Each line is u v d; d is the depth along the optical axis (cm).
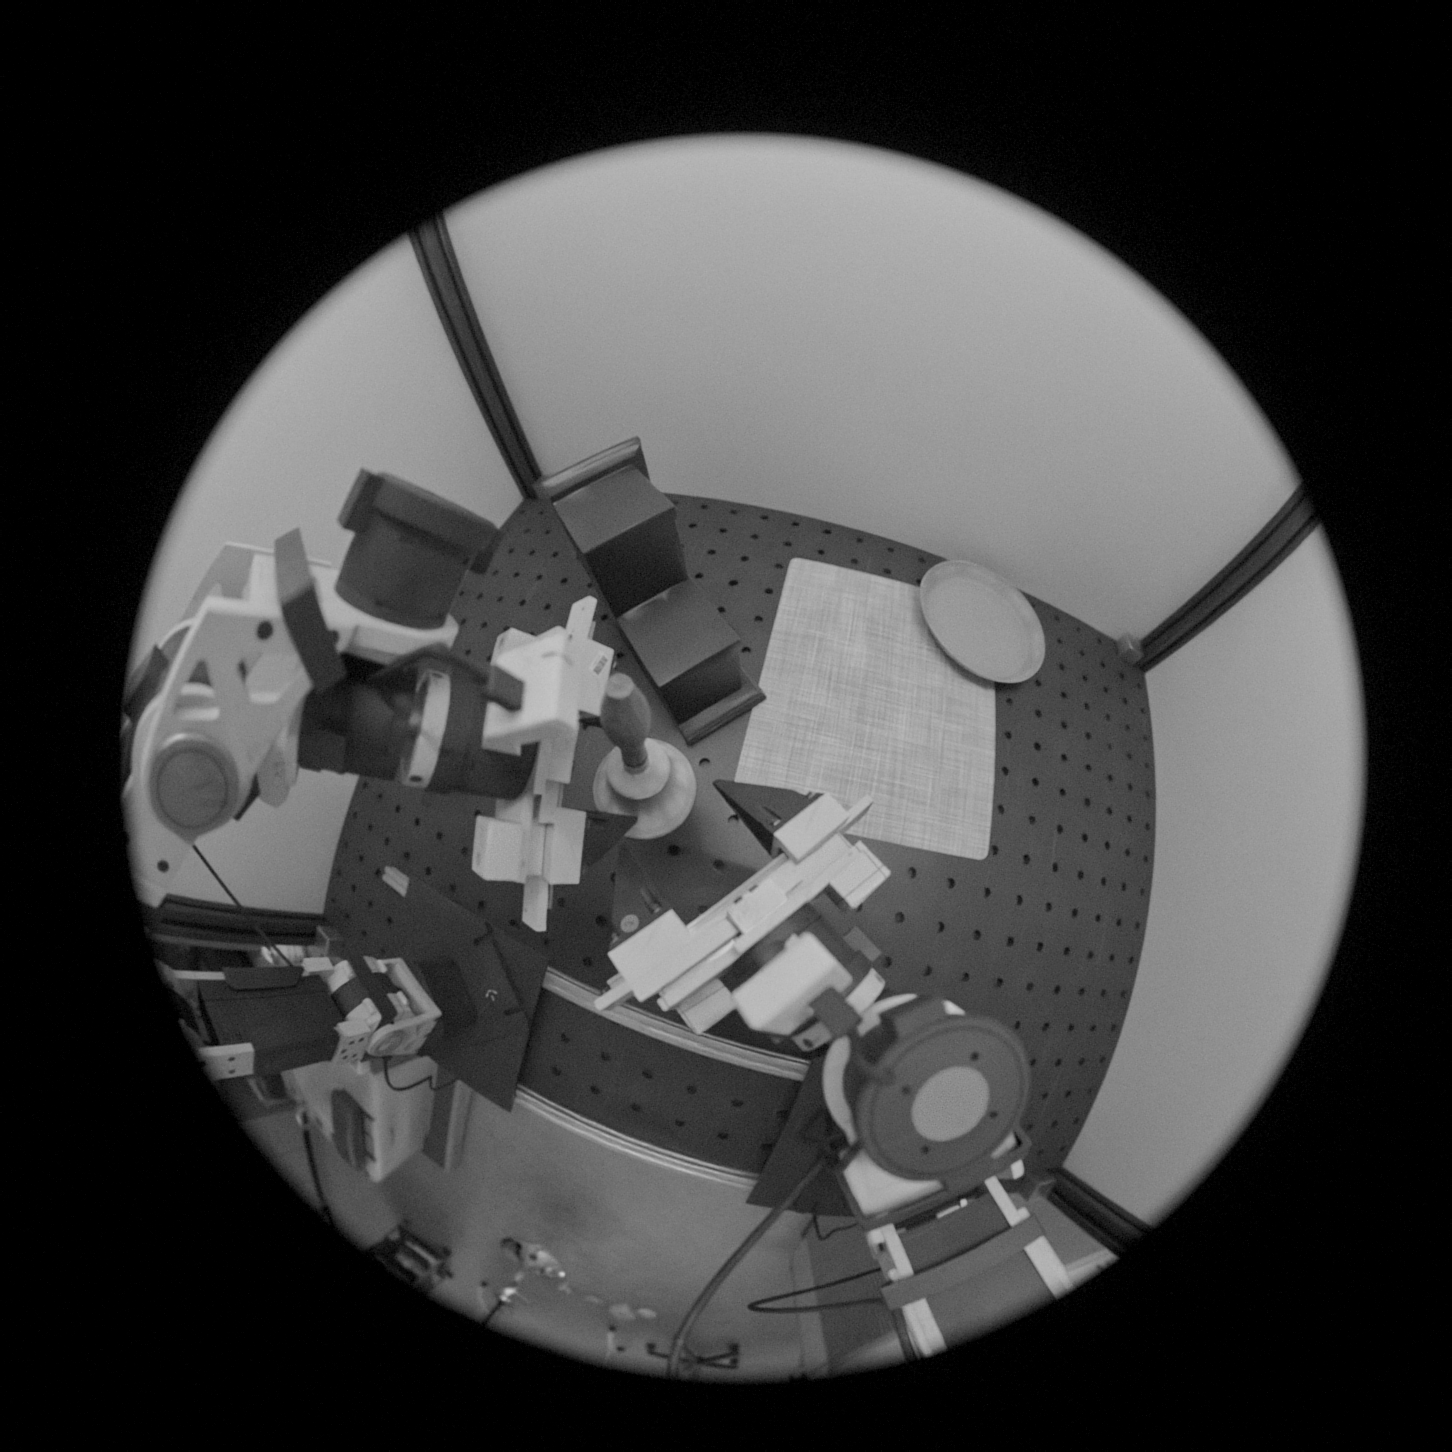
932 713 47.0
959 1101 8.6
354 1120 46.4
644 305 27.6
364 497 7.9
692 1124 33.2
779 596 52.5
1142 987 32.6
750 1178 29.3
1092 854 40.9
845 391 35.4
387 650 10.8
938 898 40.6
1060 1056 32.8
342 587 9.3
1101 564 40.7
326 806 39.8
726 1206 88.3
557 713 13.1
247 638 5.1
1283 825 16.4
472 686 16.7
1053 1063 32.6
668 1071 35.3
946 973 37.9
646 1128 32.8
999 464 36.3
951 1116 8.3
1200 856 30.3
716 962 19.0
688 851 42.8
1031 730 46.3
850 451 43.9
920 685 48.2
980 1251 6.3
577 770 45.7
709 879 41.9
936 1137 8.0
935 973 38.0
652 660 36.7
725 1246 79.9
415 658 9.7
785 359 33.2
